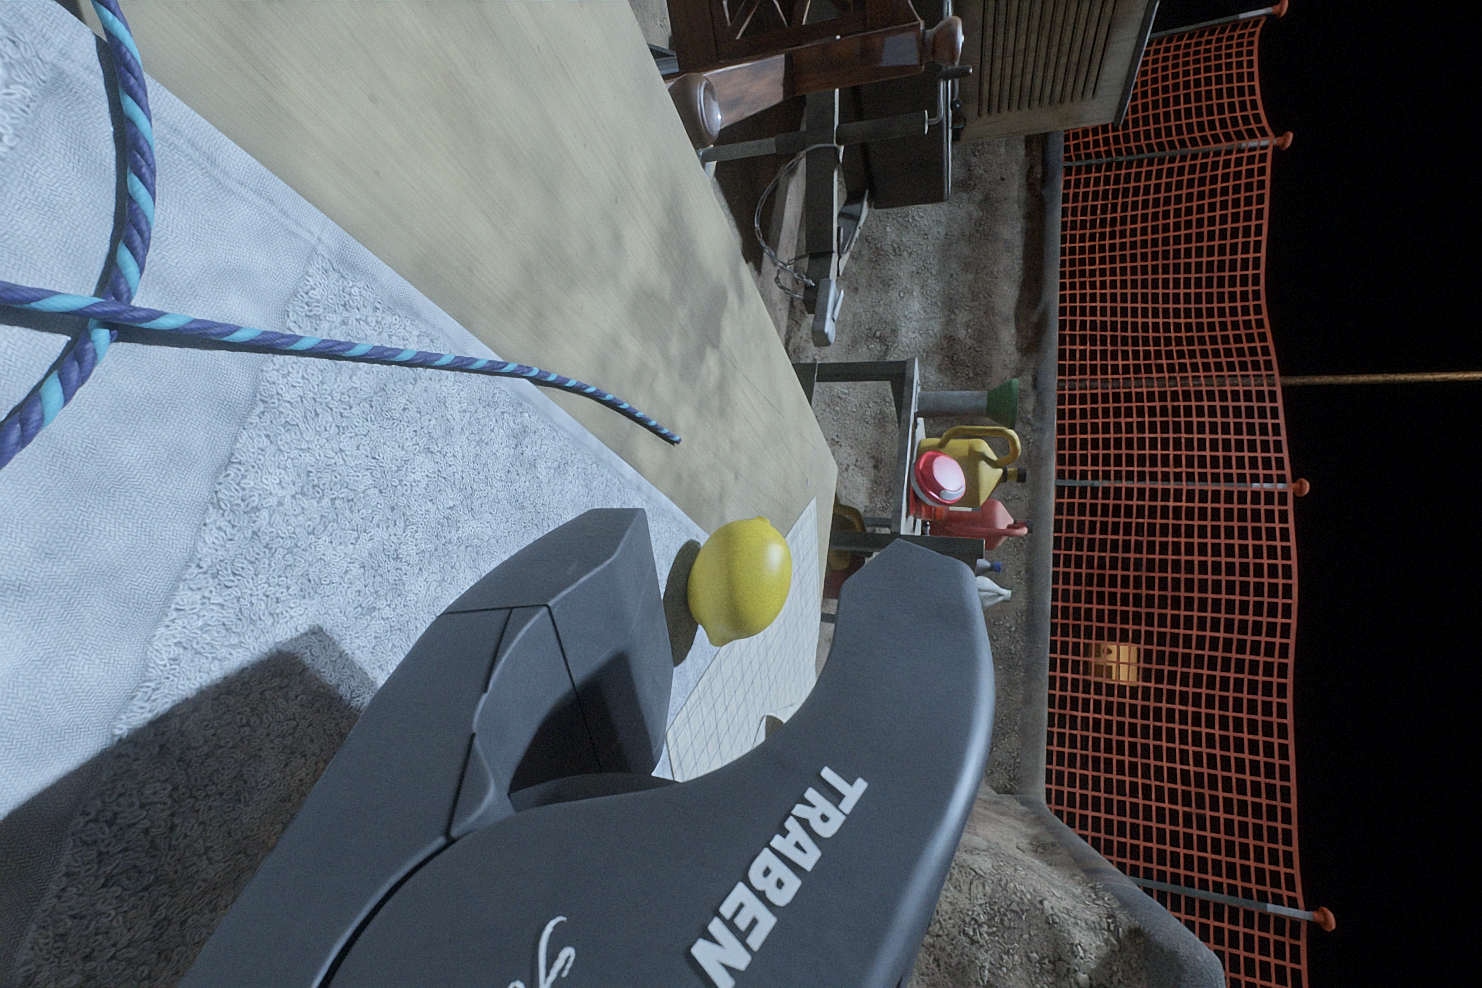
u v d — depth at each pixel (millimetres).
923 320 3541
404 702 90
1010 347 3429
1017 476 1529
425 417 175
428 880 70
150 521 118
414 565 175
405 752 84
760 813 75
